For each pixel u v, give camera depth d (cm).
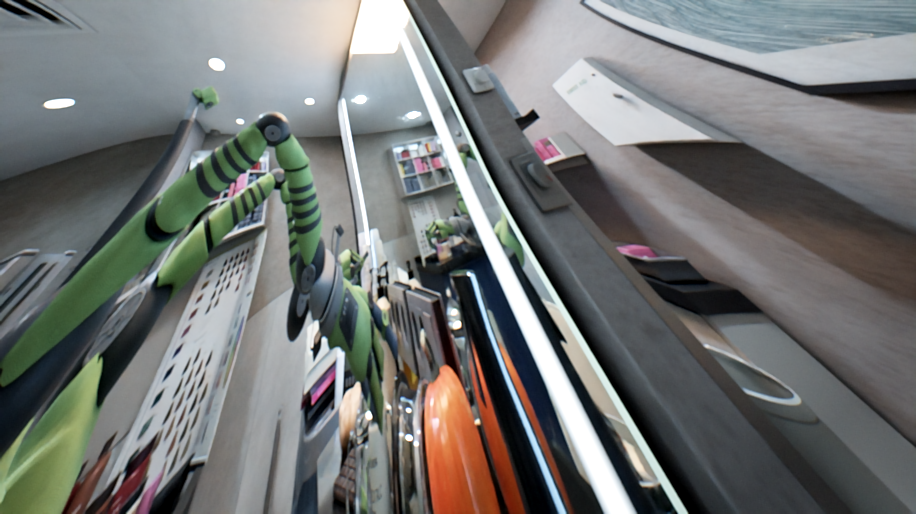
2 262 49.7
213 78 199.5
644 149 113.8
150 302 61.8
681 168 107.9
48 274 56.5
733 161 100.7
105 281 37.5
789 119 94.3
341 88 239.0
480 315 38.4
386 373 72.2
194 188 42.3
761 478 29.9
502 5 218.7
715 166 103.0
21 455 54.4
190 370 165.0
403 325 73.2
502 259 39.6
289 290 183.0
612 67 120.7
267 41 184.4
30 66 152.9
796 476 30.9
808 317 100.6
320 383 106.4
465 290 39.5
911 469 93.5
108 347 58.7
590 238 36.7
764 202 99.2
